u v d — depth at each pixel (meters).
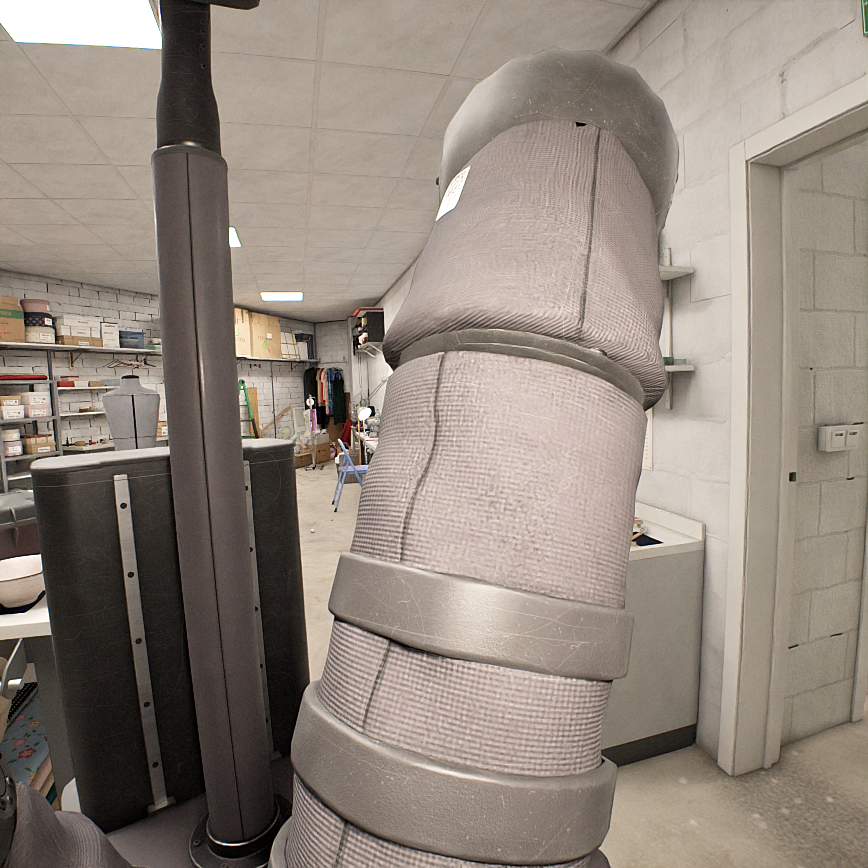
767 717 1.702
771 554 1.646
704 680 1.823
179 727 0.461
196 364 0.356
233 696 0.381
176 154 0.342
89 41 1.886
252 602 0.398
